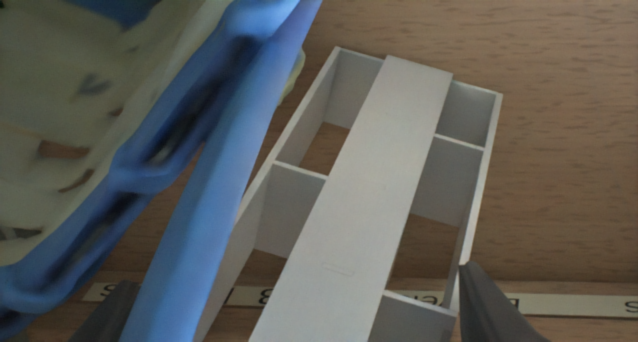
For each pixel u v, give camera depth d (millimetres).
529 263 284
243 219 199
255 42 152
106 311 171
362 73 271
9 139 222
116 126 207
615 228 275
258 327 167
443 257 288
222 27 160
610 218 274
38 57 237
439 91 256
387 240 196
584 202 274
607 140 267
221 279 195
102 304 174
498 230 282
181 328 103
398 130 234
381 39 268
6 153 220
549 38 260
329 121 277
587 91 263
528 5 257
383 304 184
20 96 227
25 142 222
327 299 177
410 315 184
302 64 162
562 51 260
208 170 128
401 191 212
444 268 290
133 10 254
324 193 205
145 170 164
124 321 171
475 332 166
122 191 167
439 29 264
